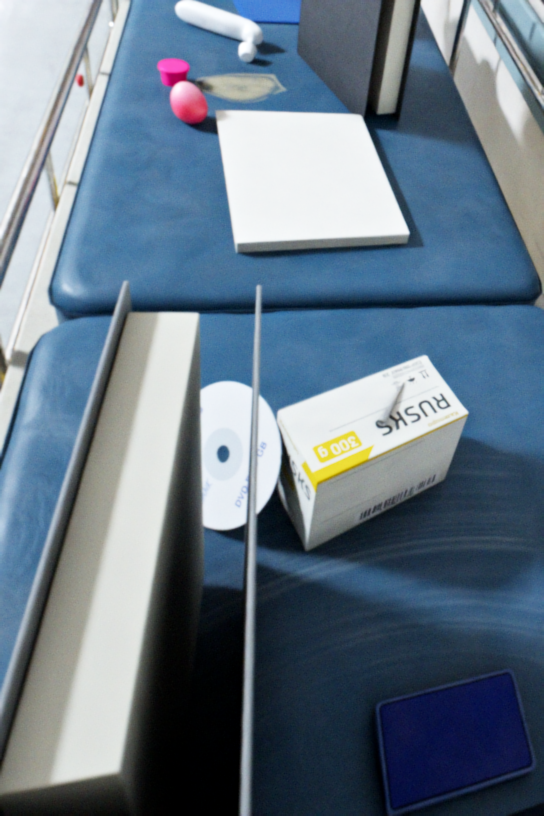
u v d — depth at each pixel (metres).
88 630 0.246
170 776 0.380
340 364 0.742
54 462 0.584
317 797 0.463
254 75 1.147
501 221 1.025
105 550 0.267
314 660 0.524
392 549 0.605
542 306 1.021
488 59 1.651
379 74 1.102
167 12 1.230
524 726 0.517
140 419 0.312
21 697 0.227
